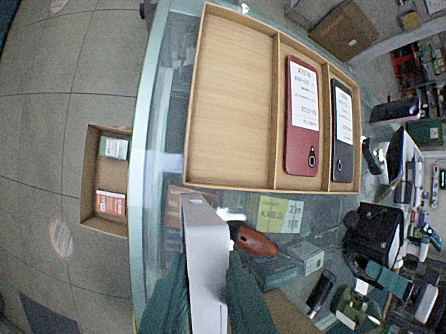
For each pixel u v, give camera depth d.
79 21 0.809
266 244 0.214
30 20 0.560
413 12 0.593
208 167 0.210
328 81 0.263
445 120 1.691
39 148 0.734
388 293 0.796
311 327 0.156
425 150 2.386
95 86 0.905
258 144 0.233
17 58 0.548
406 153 0.512
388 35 1.056
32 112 0.691
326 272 0.275
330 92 0.262
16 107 0.602
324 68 0.271
